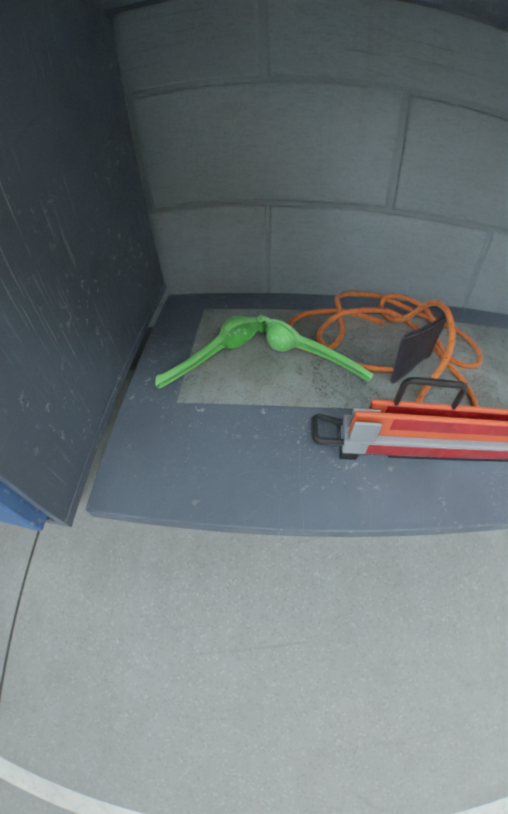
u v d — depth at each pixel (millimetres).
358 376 509
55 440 334
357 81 345
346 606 536
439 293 643
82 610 535
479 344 553
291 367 525
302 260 625
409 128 390
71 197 307
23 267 257
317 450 433
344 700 431
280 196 522
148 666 477
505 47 230
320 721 411
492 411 352
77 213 326
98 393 428
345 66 327
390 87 343
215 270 659
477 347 533
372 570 573
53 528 639
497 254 541
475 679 417
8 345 253
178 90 373
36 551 605
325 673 465
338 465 418
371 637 497
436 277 614
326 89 362
